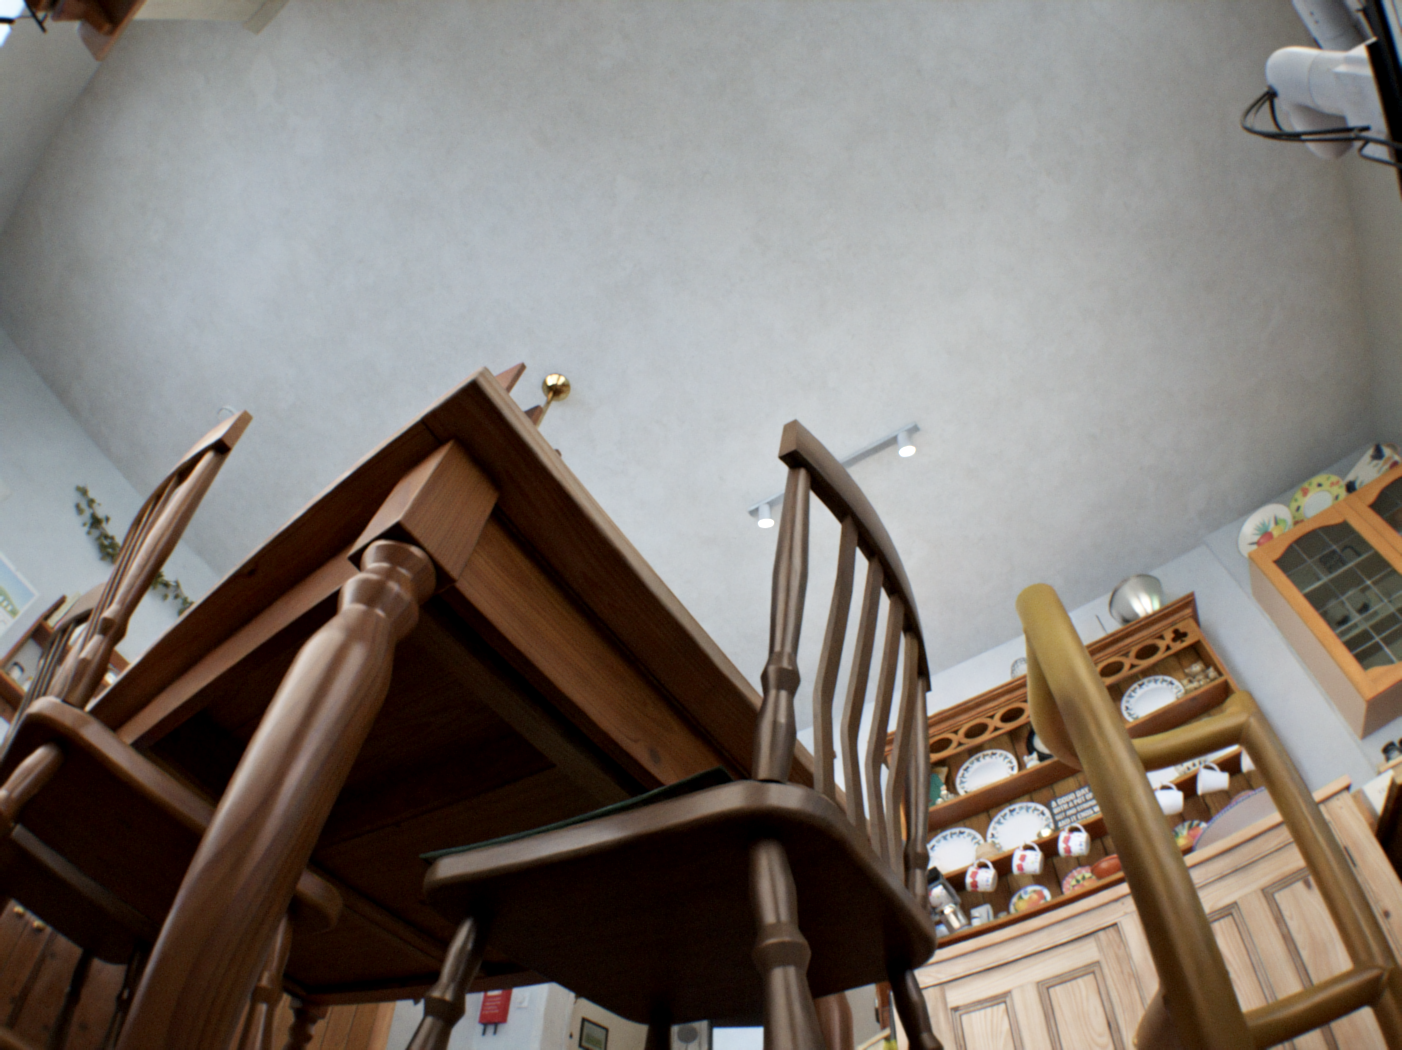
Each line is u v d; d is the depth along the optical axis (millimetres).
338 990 1265
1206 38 1785
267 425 2717
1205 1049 532
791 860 506
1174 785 2147
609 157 2165
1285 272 2230
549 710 713
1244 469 2740
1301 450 2668
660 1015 701
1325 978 1160
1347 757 1897
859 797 615
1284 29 1706
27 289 2297
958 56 1937
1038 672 1173
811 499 2887
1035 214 2217
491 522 691
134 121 1963
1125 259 2278
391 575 513
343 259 2338
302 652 434
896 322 2468
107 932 786
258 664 669
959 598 3162
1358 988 769
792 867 512
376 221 2265
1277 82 630
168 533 663
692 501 2904
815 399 2646
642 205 2257
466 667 659
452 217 2269
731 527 2970
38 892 748
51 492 2454
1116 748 873
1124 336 2446
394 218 2262
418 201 2232
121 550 861
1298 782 1120
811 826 482
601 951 610
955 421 2678
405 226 2281
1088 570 3066
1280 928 1323
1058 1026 1511
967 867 2401
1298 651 2248
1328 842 996
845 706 686
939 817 2708
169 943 258
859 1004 2376
